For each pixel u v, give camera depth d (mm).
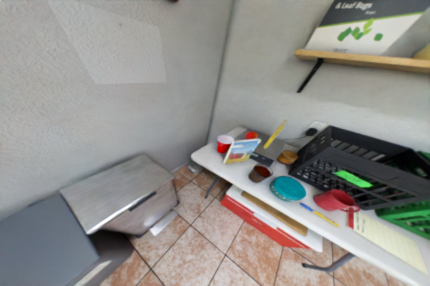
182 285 684
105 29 371
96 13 342
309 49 478
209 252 816
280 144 813
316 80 632
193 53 639
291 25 569
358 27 394
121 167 626
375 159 689
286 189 493
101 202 476
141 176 597
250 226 982
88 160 574
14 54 292
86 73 398
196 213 1010
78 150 517
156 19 446
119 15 375
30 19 281
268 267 792
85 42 358
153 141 815
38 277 340
